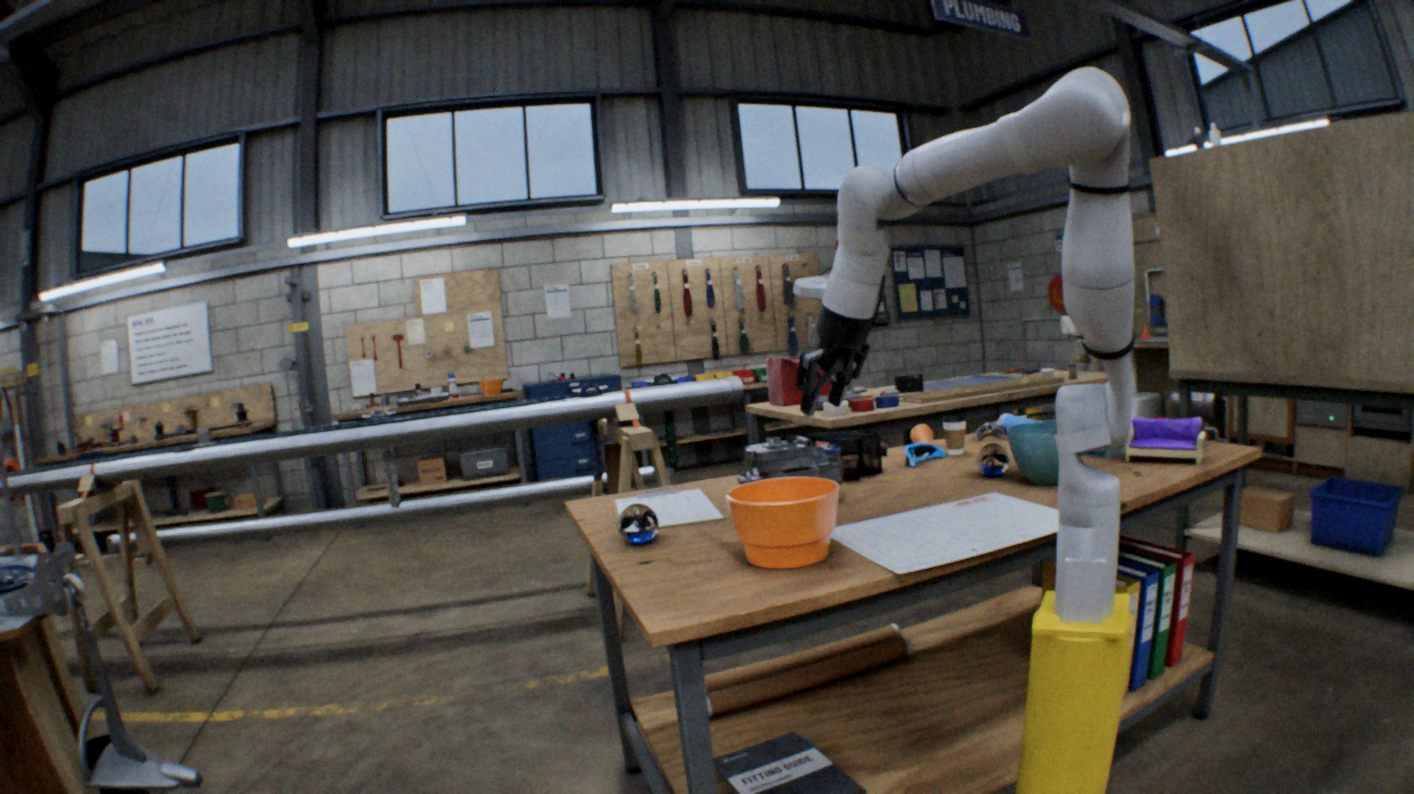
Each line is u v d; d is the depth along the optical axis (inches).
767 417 144.24
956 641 75.31
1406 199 50.81
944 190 30.51
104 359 179.99
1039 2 226.88
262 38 195.75
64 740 34.82
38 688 33.59
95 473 83.75
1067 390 33.56
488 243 226.53
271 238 207.03
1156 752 56.47
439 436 105.25
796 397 135.89
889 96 281.89
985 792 47.32
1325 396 70.89
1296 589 80.76
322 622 117.38
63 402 173.87
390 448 108.72
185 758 64.35
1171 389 197.68
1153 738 59.03
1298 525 87.47
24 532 166.99
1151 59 185.28
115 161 175.31
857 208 33.59
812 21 267.65
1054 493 52.34
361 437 100.47
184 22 182.91
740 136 254.43
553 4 231.97
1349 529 71.50
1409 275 52.96
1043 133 24.46
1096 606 32.98
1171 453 55.19
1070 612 33.87
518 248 229.98
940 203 285.83
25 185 161.95
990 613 81.27
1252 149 74.73
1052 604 36.70
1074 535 33.53
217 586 137.94
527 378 234.30
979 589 110.99
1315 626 68.34
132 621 97.28
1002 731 55.24
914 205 32.89
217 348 196.83
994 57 262.16
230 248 202.37
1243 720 55.88
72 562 37.76
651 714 67.04
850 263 35.47
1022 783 36.16
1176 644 57.94
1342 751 42.47
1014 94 256.36
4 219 159.66
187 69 186.14
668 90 242.51
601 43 240.76
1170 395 198.36
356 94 211.87
